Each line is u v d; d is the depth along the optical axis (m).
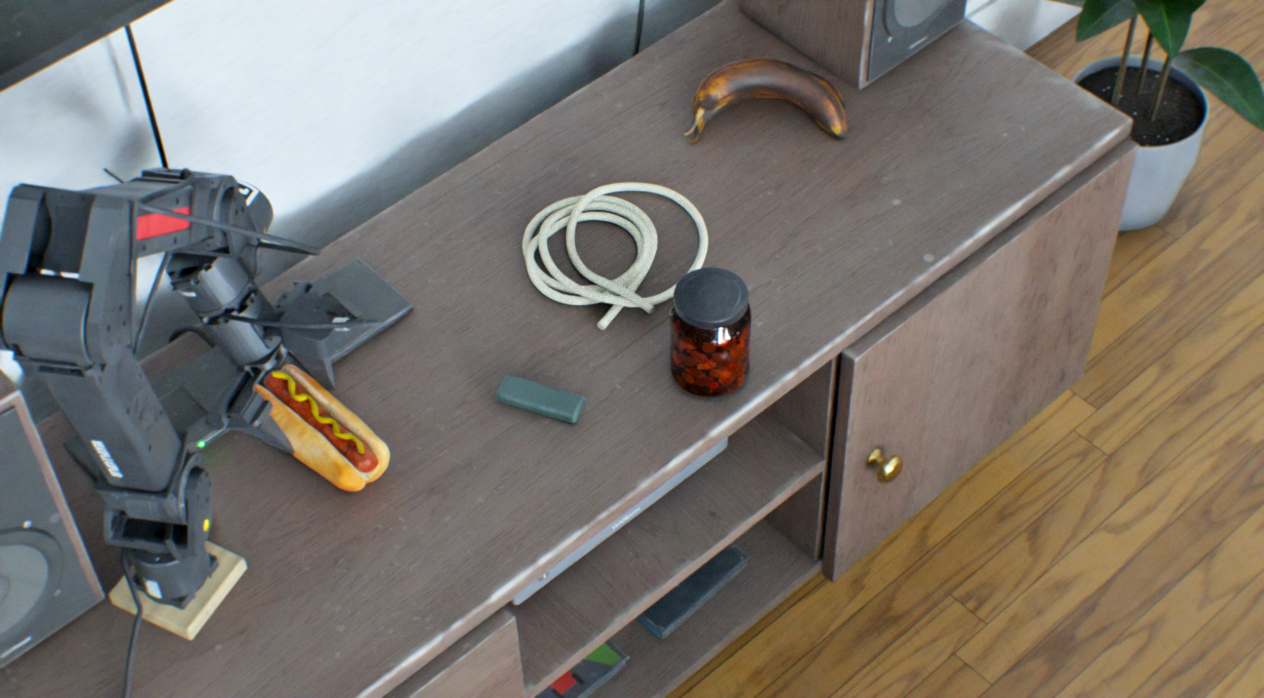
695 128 2.021
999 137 2.008
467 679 1.670
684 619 2.083
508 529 1.697
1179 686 2.165
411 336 1.849
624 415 1.778
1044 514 2.326
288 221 1.990
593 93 2.071
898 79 2.072
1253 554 2.279
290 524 1.707
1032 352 2.158
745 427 2.022
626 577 1.902
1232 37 2.890
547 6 2.083
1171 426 2.408
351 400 1.799
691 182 1.977
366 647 1.621
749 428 2.021
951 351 1.998
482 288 1.888
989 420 2.185
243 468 1.749
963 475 2.368
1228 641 2.202
